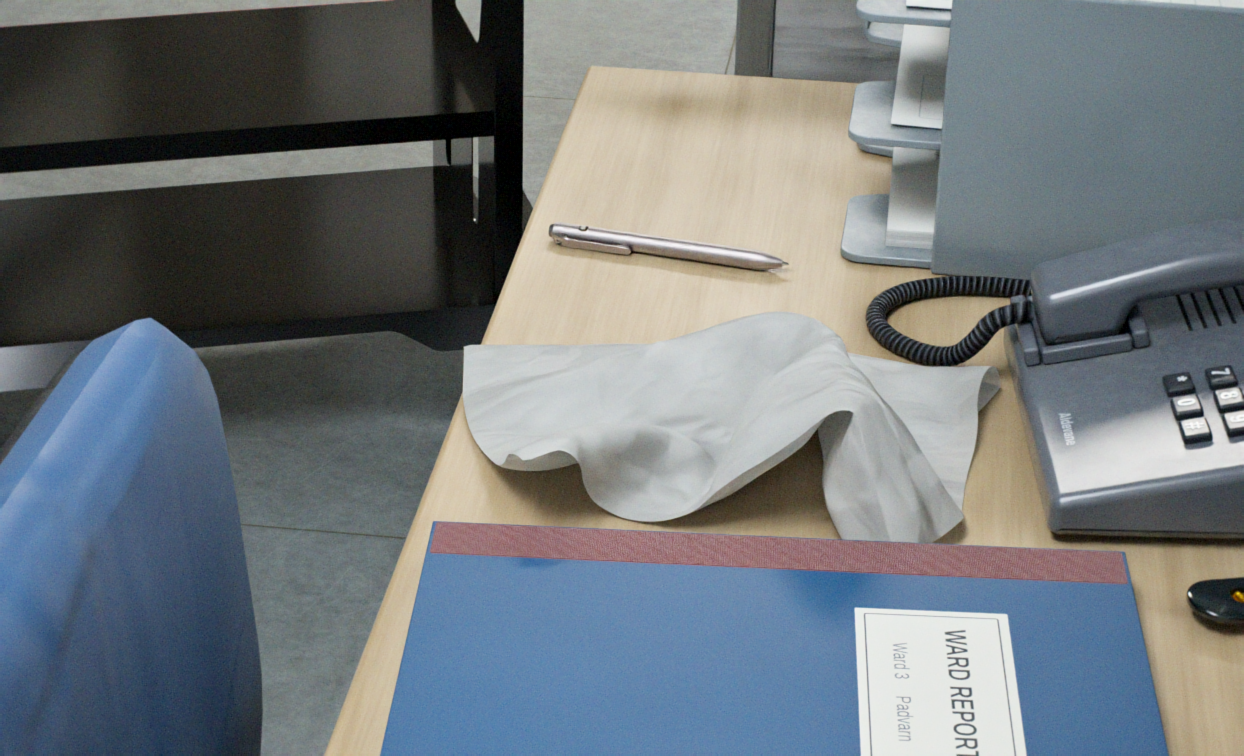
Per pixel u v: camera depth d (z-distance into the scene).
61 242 2.809
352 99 2.631
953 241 1.436
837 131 1.629
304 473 2.730
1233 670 1.105
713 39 3.906
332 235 2.839
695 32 3.931
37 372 2.589
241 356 2.962
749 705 1.041
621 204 1.522
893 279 1.441
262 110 2.601
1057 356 1.291
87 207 2.892
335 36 2.792
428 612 1.096
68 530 0.960
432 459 2.763
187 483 1.077
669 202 1.526
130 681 1.007
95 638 0.971
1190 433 1.202
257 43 2.769
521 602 1.105
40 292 2.700
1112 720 1.036
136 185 3.383
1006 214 1.424
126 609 1.004
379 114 2.597
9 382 2.581
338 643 2.449
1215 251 1.280
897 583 1.124
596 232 1.464
